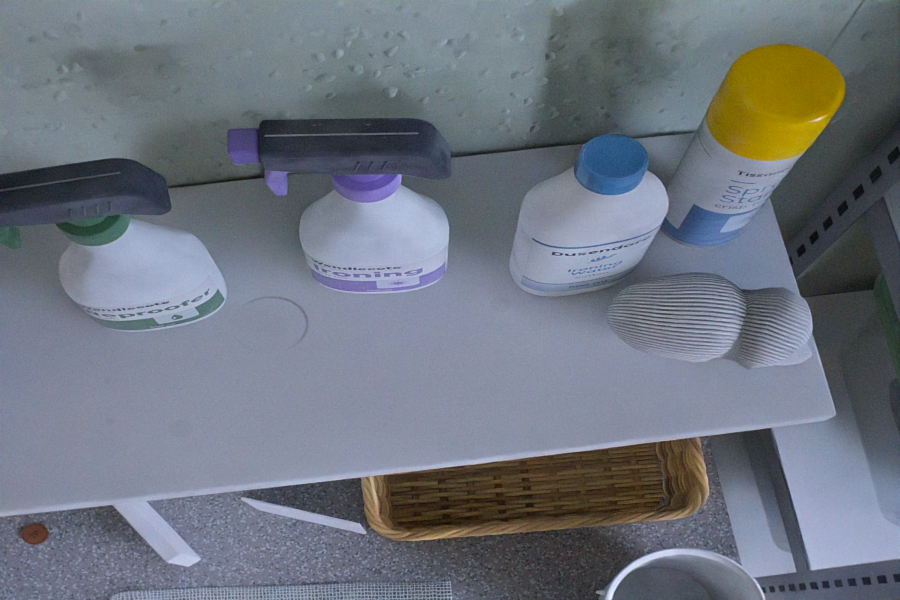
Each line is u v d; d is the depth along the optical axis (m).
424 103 0.735
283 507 1.135
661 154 0.820
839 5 0.666
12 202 0.568
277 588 1.224
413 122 0.587
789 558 1.603
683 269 0.792
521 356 0.772
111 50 0.619
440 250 0.722
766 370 0.770
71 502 0.739
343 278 0.746
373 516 1.142
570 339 0.776
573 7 0.636
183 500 1.253
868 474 1.219
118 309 0.713
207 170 0.796
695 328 0.722
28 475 0.744
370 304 0.783
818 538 1.197
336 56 0.659
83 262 0.663
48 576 1.225
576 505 1.247
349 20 0.621
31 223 0.588
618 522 1.143
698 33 0.683
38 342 0.773
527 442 0.753
